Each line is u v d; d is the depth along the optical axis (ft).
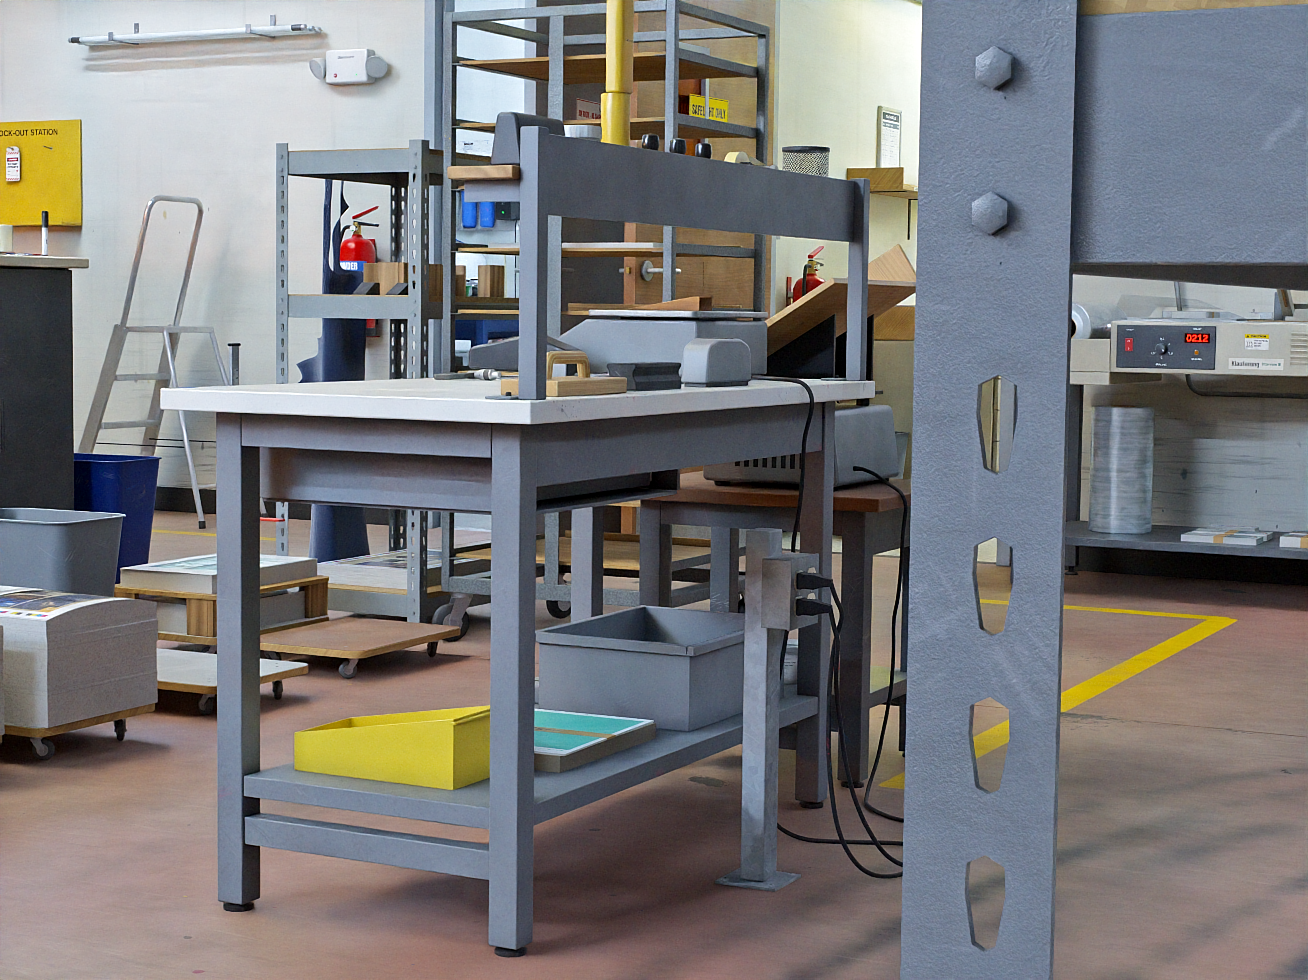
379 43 28.740
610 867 11.388
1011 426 25.185
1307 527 23.804
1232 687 17.207
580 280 25.561
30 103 31.464
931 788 1.788
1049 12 1.701
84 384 31.358
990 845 1.768
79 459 22.873
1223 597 22.765
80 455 22.869
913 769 1.794
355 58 28.673
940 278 1.755
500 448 9.618
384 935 10.100
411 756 10.212
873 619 20.781
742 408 11.623
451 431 9.725
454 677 17.200
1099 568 24.861
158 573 17.734
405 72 28.589
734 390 11.099
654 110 23.993
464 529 28.724
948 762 1.780
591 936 10.128
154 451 30.364
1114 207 1.699
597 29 25.697
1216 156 1.661
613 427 10.356
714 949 9.946
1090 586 23.549
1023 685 1.747
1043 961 1.754
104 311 31.106
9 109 31.647
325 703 15.998
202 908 10.513
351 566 19.686
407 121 28.625
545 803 9.947
